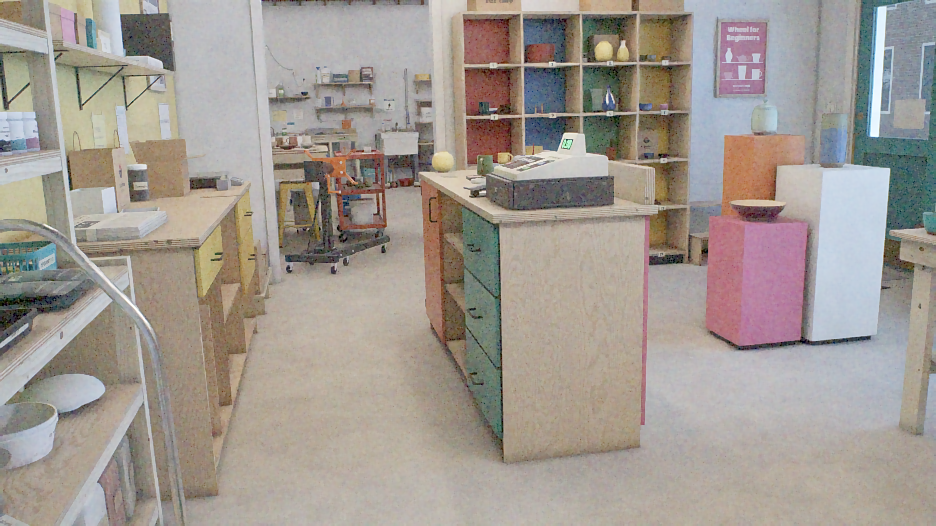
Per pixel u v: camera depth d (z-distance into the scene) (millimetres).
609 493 2530
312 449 2928
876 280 3953
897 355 3774
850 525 2277
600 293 2716
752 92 6296
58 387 2011
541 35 5868
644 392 2832
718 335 4155
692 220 6422
